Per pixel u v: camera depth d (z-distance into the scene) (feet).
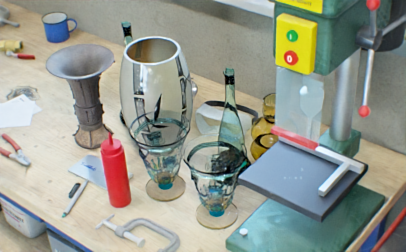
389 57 5.165
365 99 3.901
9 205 7.798
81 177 5.483
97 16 7.328
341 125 4.642
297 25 3.603
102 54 5.560
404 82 5.192
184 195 5.255
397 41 4.485
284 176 4.440
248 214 5.047
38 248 7.796
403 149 5.528
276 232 4.745
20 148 5.785
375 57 5.248
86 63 5.621
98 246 4.871
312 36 3.596
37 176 5.531
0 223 8.170
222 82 6.553
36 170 5.596
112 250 4.810
